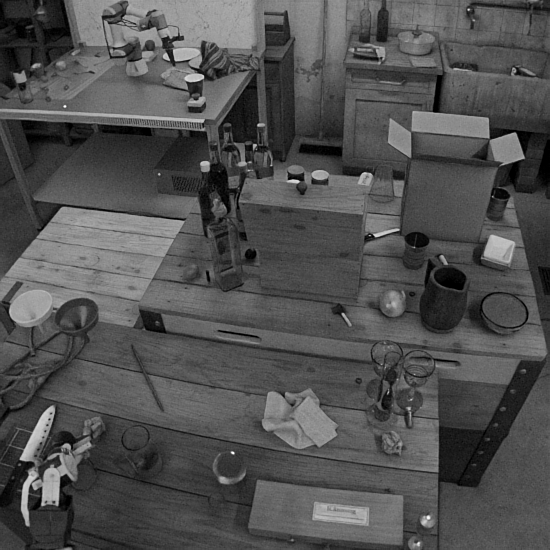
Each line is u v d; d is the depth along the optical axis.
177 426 1.238
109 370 1.376
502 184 3.431
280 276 1.501
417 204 1.638
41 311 1.433
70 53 3.245
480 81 2.921
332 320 1.440
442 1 3.228
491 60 3.322
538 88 2.866
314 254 1.315
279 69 3.312
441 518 1.722
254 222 1.250
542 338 1.351
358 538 0.966
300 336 1.431
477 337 1.369
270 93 3.440
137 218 2.320
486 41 3.323
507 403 1.449
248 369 1.381
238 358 1.412
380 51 3.032
